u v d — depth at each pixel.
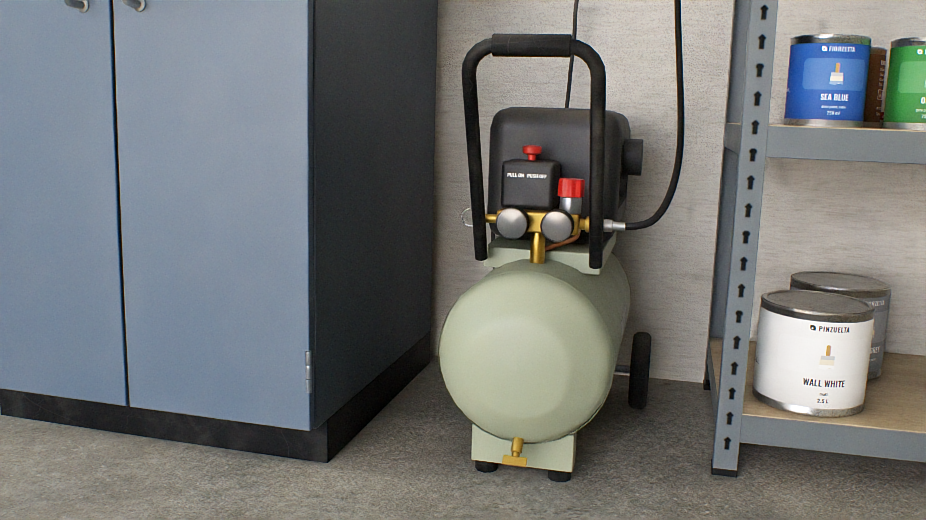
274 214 1.117
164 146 1.142
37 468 1.173
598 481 1.194
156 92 1.131
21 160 1.204
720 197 1.545
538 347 1.093
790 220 1.565
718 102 1.563
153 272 1.178
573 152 1.260
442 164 1.715
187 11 1.101
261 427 1.244
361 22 1.235
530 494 1.147
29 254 1.227
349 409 1.299
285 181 1.105
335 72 1.155
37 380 1.262
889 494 1.170
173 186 1.148
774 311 1.222
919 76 1.114
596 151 1.088
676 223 1.618
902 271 1.530
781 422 1.189
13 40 1.175
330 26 1.127
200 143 1.127
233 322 1.159
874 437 1.160
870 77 1.273
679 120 1.268
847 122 1.137
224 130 1.115
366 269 1.330
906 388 1.334
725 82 1.554
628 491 1.164
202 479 1.160
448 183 1.718
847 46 1.118
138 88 1.137
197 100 1.118
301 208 1.106
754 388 1.281
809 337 1.184
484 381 1.120
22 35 1.170
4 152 1.209
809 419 1.184
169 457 1.229
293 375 1.149
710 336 1.623
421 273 1.631
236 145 1.114
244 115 1.104
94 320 1.217
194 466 1.201
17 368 1.268
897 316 1.545
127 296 1.196
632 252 1.648
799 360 1.195
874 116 1.290
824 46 1.125
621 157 1.288
